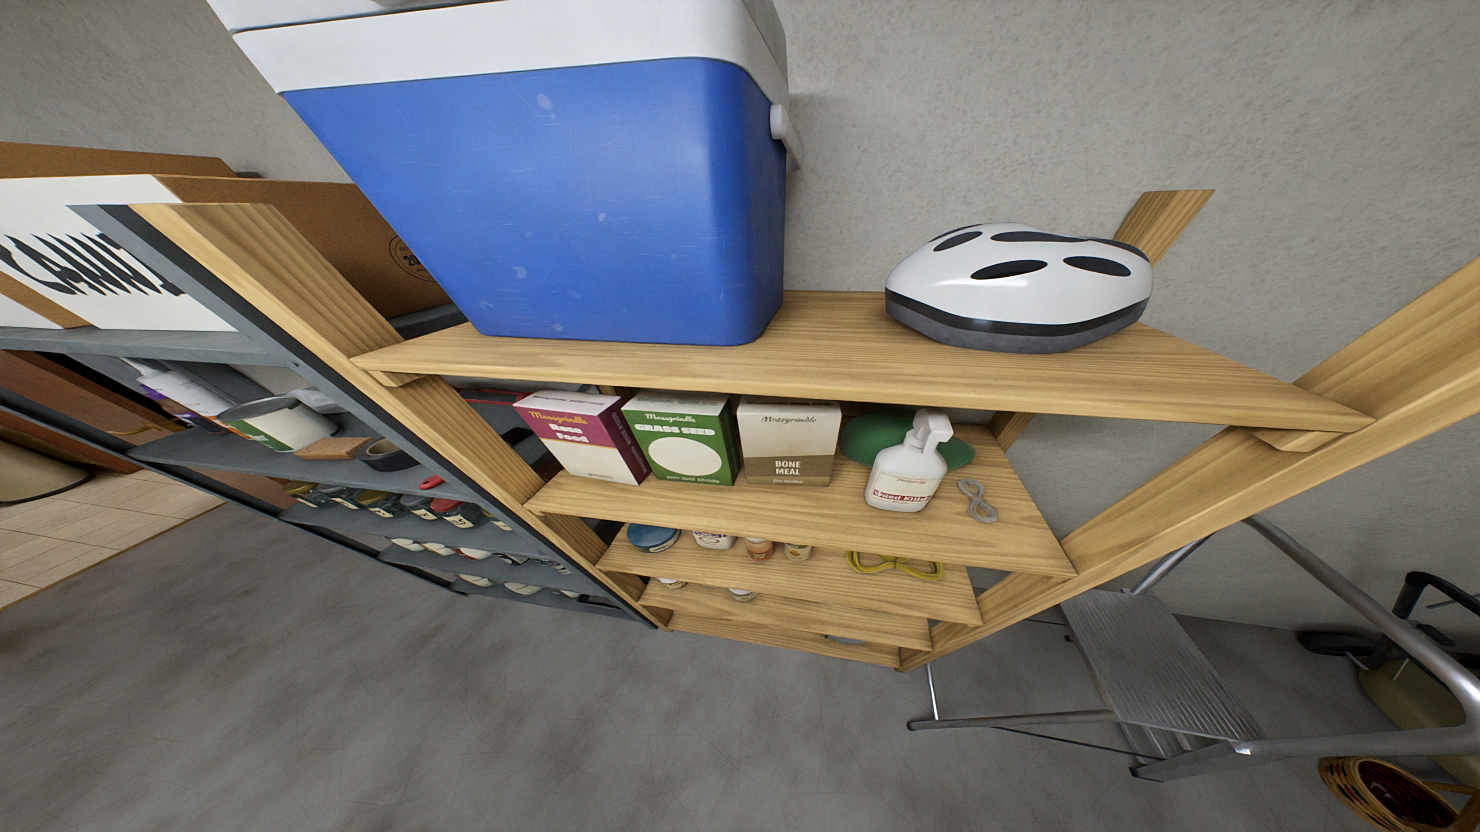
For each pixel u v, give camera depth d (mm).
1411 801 958
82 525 1933
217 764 1082
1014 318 321
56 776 1064
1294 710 1156
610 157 251
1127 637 774
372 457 656
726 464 576
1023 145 439
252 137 577
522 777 1047
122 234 280
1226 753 644
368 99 247
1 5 495
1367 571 1005
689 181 255
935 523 549
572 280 335
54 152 447
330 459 714
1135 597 853
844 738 1113
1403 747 403
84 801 1018
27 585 1621
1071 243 303
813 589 764
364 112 253
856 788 1017
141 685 1268
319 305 335
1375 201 428
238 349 388
